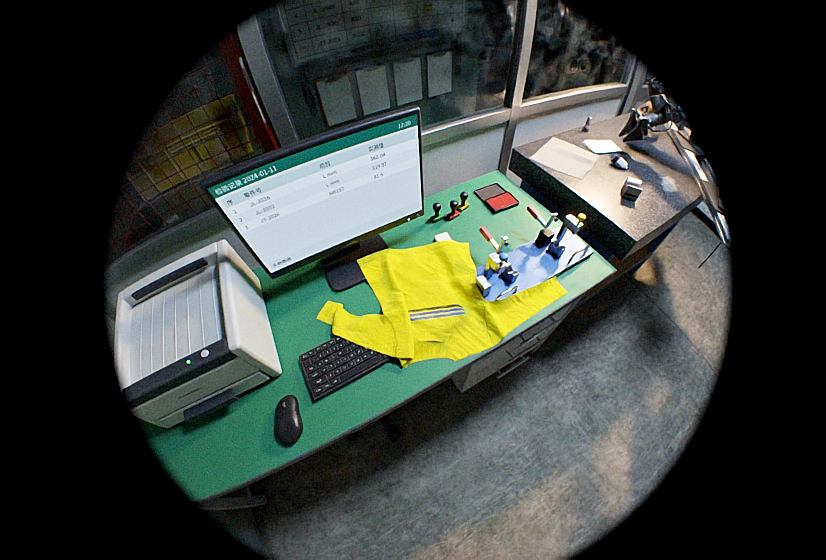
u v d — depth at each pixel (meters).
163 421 0.562
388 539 1.021
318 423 0.619
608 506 1.014
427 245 0.907
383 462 1.199
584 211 0.910
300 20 1.262
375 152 0.628
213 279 0.669
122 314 0.582
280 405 0.618
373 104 1.850
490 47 3.235
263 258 0.684
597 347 1.443
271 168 0.536
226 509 0.923
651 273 1.693
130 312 0.619
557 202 1.002
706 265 1.702
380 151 0.632
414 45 1.686
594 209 0.870
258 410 0.639
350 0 1.292
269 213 0.605
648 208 0.857
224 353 0.518
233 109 1.163
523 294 0.766
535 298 0.775
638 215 0.839
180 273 0.648
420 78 1.861
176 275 0.645
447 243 0.884
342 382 0.657
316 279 0.857
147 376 0.489
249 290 0.717
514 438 1.225
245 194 0.545
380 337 0.710
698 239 1.843
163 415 0.549
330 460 1.210
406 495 1.119
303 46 1.377
